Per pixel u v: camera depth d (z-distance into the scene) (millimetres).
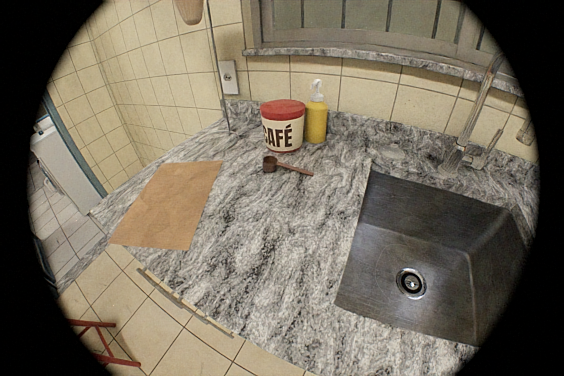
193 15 344
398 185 476
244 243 307
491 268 357
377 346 185
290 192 393
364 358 177
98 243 1281
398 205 508
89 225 1423
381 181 493
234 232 324
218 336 862
